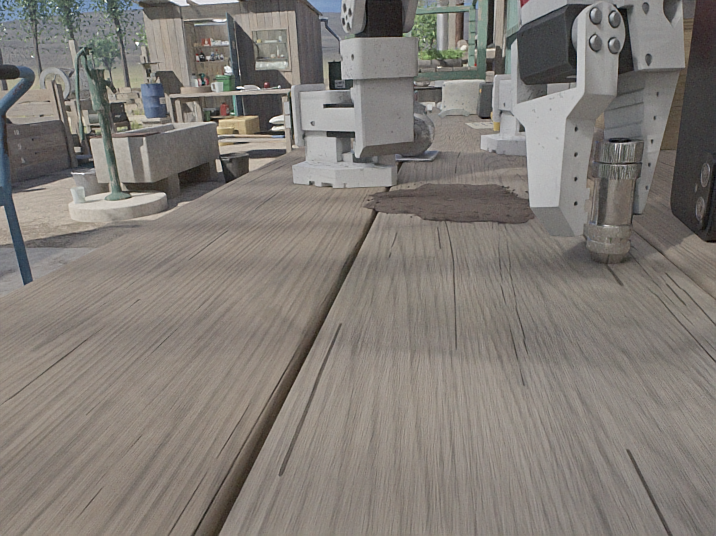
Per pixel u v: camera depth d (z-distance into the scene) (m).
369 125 0.425
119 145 4.401
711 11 0.278
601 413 0.145
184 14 10.312
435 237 0.306
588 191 0.235
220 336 0.198
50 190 5.475
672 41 0.236
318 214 0.369
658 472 0.123
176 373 0.174
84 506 0.120
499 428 0.140
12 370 0.180
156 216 4.199
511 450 0.132
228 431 0.144
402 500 0.118
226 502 0.123
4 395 0.166
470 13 3.962
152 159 4.436
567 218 0.233
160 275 0.264
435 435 0.139
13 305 0.235
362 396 0.157
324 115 0.473
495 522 0.111
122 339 0.199
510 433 0.138
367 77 0.411
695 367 0.164
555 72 0.228
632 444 0.132
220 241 0.316
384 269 0.259
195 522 0.115
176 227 0.351
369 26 0.406
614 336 0.185
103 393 0.164
